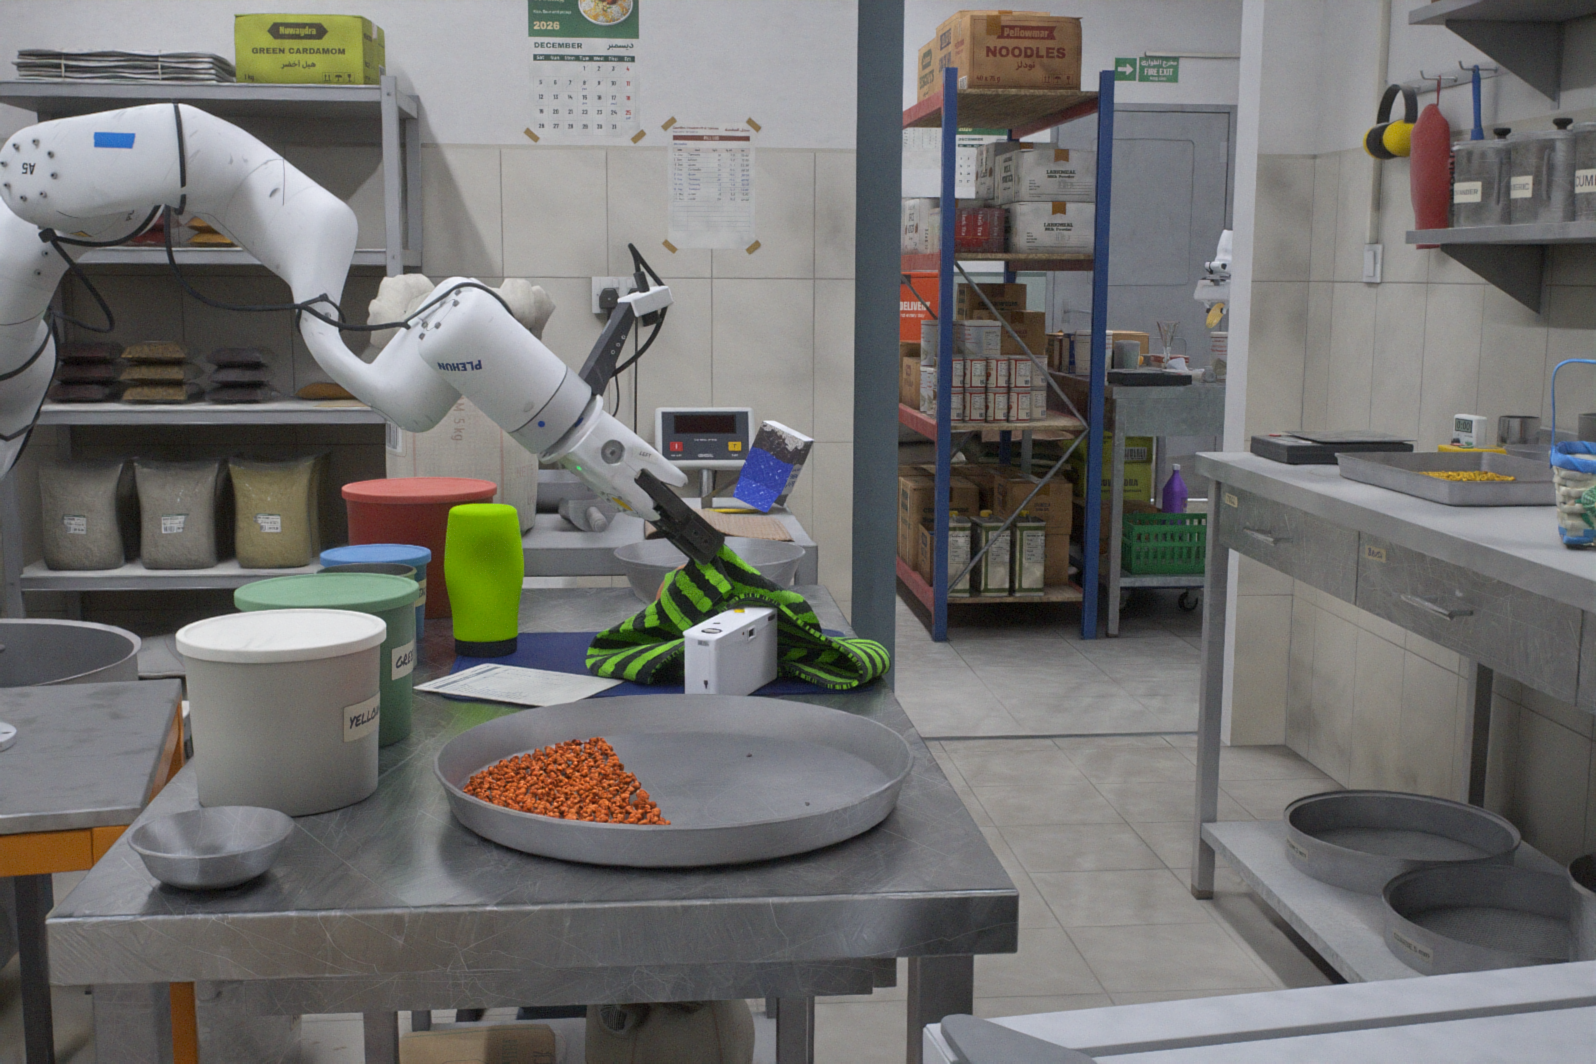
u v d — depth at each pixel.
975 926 1.004
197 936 0.960
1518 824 3.325
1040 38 5.553
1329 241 4.192
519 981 1.239
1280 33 4.216
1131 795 4.063
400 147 4.055
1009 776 4.210
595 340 4.169
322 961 0.969
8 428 1.643
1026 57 5.557
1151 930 3.227
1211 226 9.131
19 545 3.708
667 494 1.447
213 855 0.974
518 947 0.979
